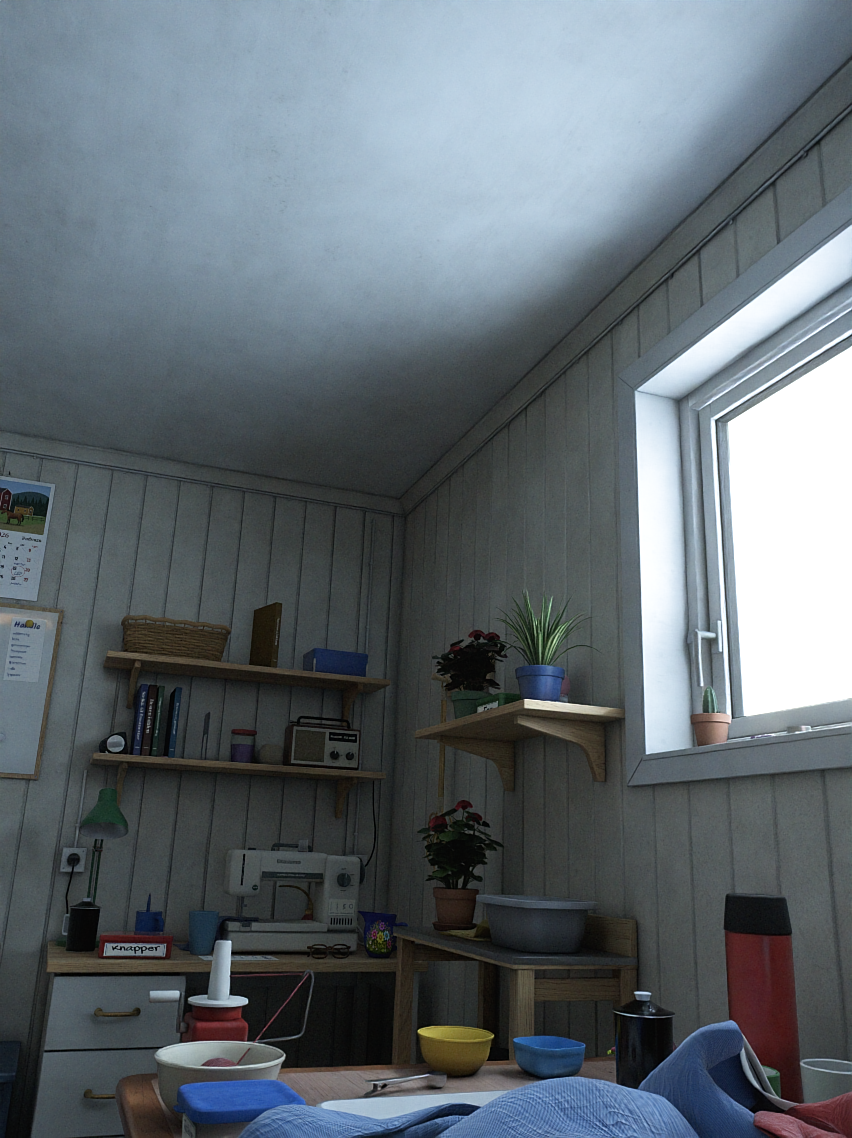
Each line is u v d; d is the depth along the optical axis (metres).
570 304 2.361
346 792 3.279
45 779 3.033
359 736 3.261
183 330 2.553
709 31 1.572
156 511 3.387
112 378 2.834
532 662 2.151
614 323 2.330
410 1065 1.499
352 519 3.650
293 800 3.293
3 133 1.865
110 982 2.480
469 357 2.631
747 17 1.543
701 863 1.750
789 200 1.775
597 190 1.955
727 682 1.957
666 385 2.149
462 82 1.696
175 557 3.368
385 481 3.537
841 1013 1.404
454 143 1.842
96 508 3.315
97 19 1.597
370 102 1.750
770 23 1.552
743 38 1.582
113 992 2.476
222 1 1.553
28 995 2.863
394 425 3.070
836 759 1.459
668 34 1.580
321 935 2.843
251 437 3.204
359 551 3.626
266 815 3.248
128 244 2.195
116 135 1.858
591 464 2.358
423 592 3.406
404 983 2.365
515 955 1.831
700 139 1.806
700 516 2.109
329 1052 3.122
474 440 3.084
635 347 2.234
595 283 2.271
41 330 2.583
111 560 3.286
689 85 1.682
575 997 1.832
